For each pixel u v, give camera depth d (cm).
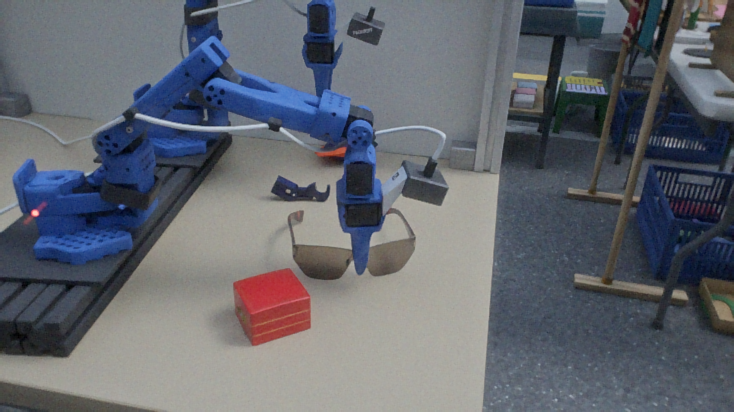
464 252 71.0
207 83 52.9
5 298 54.3
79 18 100.8
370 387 50.8
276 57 96.0
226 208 79.4
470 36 87.8
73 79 106.4
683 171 228.5
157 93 53.2
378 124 97.2
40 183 58.0
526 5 254.2
